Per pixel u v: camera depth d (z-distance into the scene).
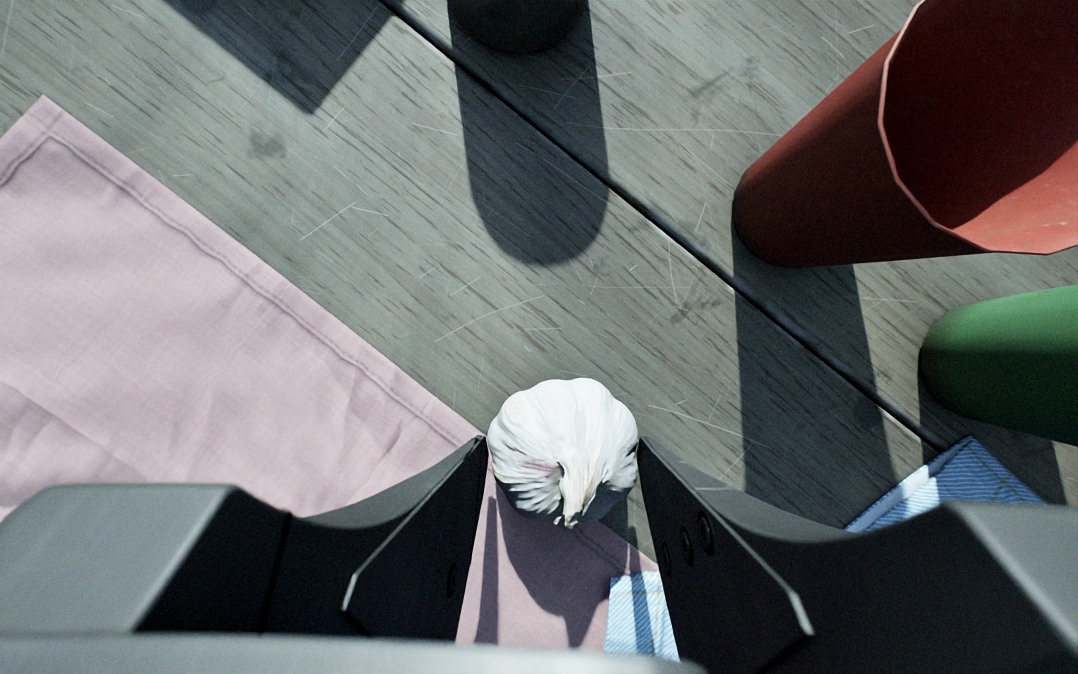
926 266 0.183
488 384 0.171
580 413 0.136
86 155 0.160
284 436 0.165
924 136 0.146
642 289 0.175
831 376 0.180
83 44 0.161
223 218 0.164
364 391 0.167
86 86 0.161
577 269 0.173
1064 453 0.187
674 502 0.105
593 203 0.174
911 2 0.182
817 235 0.136
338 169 0.167
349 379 0.166
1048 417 0.144
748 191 0.163
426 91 0.169
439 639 0.101
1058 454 0.187
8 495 0.159
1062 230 0.108
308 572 0.052
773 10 0.179
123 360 0.161
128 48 0.162
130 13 0.162
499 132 0.171
